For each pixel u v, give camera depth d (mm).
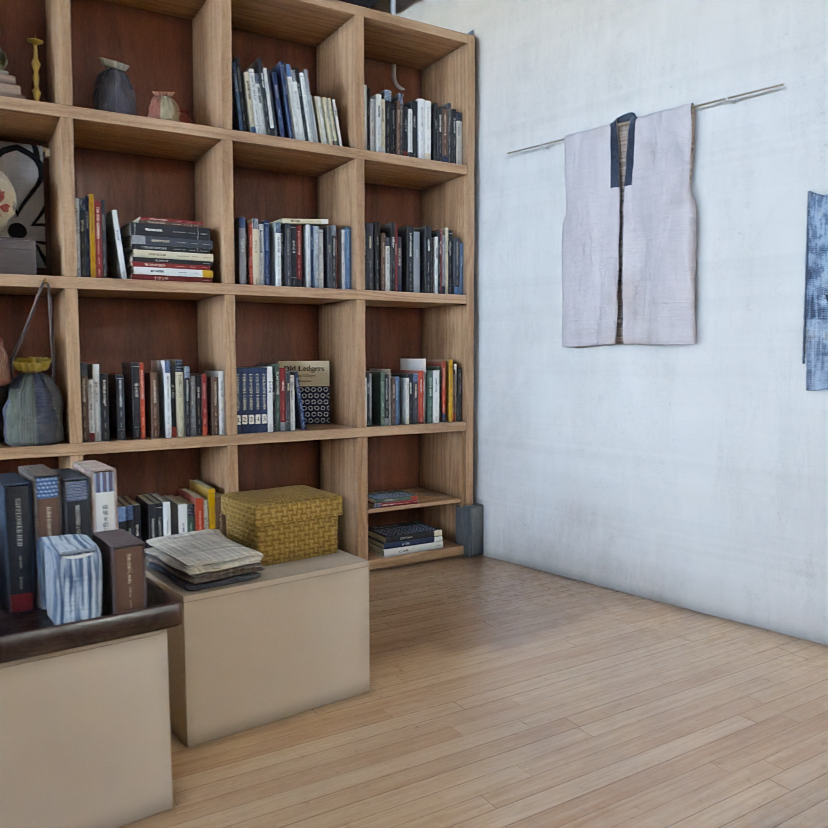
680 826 1498
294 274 3045
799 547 2486
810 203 2400
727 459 2654
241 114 2900
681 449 2782
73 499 1627
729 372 2633
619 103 2897
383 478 3720
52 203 2814
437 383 3416
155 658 1522
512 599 2910
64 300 2607
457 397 3491
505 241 3355
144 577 1535
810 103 2388
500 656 2360
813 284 2404
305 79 3005
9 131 2705
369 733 1878
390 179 3493
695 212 2647
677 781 1659
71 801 1438
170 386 2827
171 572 1890
